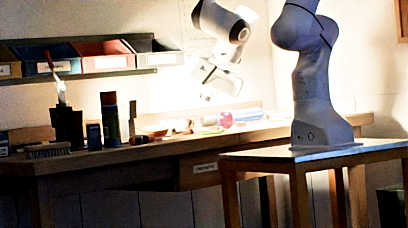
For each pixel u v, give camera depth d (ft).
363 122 11.373
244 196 12.615
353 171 11.502
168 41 11.355
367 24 11.871
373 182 12.020
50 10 10.725
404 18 11.422
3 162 8.700
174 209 11.813
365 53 11.934
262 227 12.816
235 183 9.499
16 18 10.428
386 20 11.661
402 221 10.598
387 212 10.727
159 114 11.628
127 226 11.324
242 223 12.581
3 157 9.307
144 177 9.344
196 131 10.900
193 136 9.969
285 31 8.951
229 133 9.929
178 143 9.452
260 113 11.723
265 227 12.632
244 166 9.162
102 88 11.162
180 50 11.219
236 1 12.656
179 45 11.970
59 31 10.795
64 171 8.556
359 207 11.484
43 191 8.555
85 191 8.877
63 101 9.633
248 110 11.696
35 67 9.845
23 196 10.400
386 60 11.715
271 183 12.604
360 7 11.924
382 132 11.854
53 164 8.480
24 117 10.449
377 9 11.742
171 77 11.864
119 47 10.865
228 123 10.766
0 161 8.756
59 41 10.743
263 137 10.242
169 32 11.870
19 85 10.423
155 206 11.617
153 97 11.662
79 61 10.215
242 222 12.581
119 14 11.367
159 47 11.480
